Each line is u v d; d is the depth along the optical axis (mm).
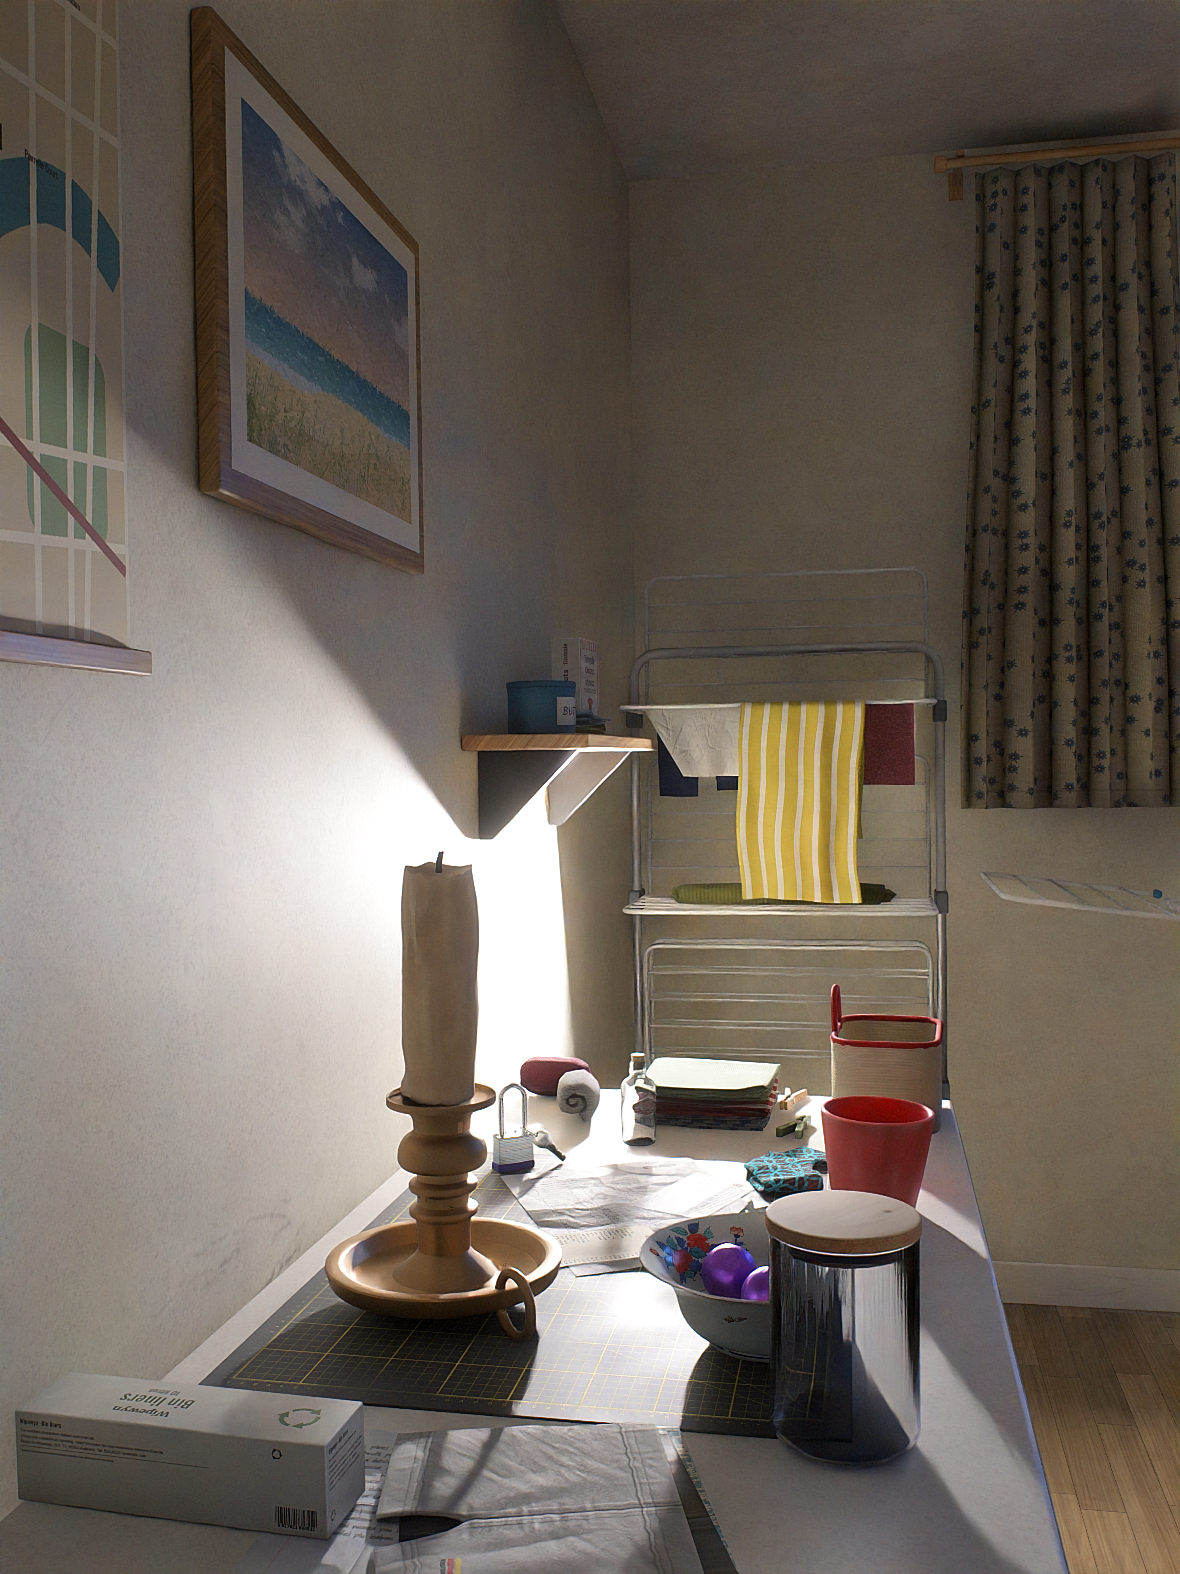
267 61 1226
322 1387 961
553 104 2381
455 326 1791
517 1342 1032
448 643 1748
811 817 2436
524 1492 810
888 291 3041
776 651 2747
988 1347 1015
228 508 1145
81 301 924
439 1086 1092
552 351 2354
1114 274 2818
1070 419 2807
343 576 1397
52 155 891
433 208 1703
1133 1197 2992
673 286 3134
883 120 2859
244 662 1172
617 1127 1645
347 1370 988
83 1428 807
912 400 3037
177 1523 793
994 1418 905
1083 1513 2186
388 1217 1323
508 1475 829
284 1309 1101
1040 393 2833
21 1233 853
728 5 2411
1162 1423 2477
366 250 1410
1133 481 2808
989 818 3030
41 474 877
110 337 959
